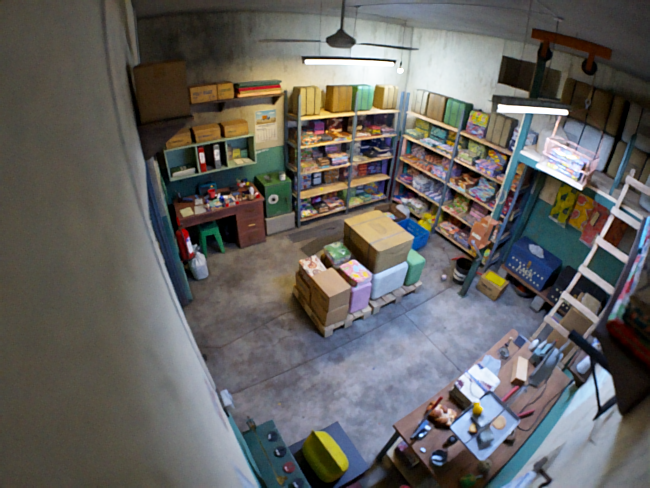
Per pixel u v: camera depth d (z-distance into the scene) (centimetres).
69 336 13.5
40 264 12.4
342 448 211.6
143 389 24.2
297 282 355.6
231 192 424.2
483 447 124.1
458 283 392.6
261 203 418.4
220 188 435.4
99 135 35.1
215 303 351.5
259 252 436.0
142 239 59.2
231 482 47.4
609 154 223.4
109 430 13.4
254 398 257.0
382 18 369.2
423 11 245.0
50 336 11.3
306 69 403.8
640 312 51.2
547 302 362.1
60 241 16.1
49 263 13.6
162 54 299.3
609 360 59.7
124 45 92.6
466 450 148.7
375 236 327.5
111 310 23.6
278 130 434.8
